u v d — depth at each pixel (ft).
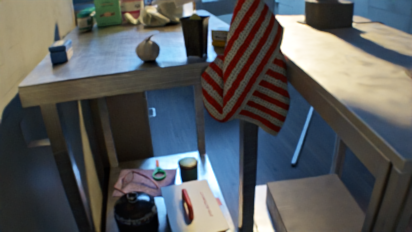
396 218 1.136
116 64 2.139
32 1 2.479
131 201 3.485
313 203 3.729
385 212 1.098
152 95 9.262
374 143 1.166
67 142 2.183
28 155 2.136
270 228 3.854
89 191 3.977
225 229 3.291
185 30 2.096
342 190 3.897
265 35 2.018
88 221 2.456
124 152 5.382
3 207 1.617
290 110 7.996
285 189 4.006
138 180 4.560
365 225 1.247
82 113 4.220
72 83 1.946
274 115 2.241
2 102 1.801
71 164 2.220
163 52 2.351
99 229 4.136
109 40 2.879
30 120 2.265
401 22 7.580
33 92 1.910
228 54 2.021
